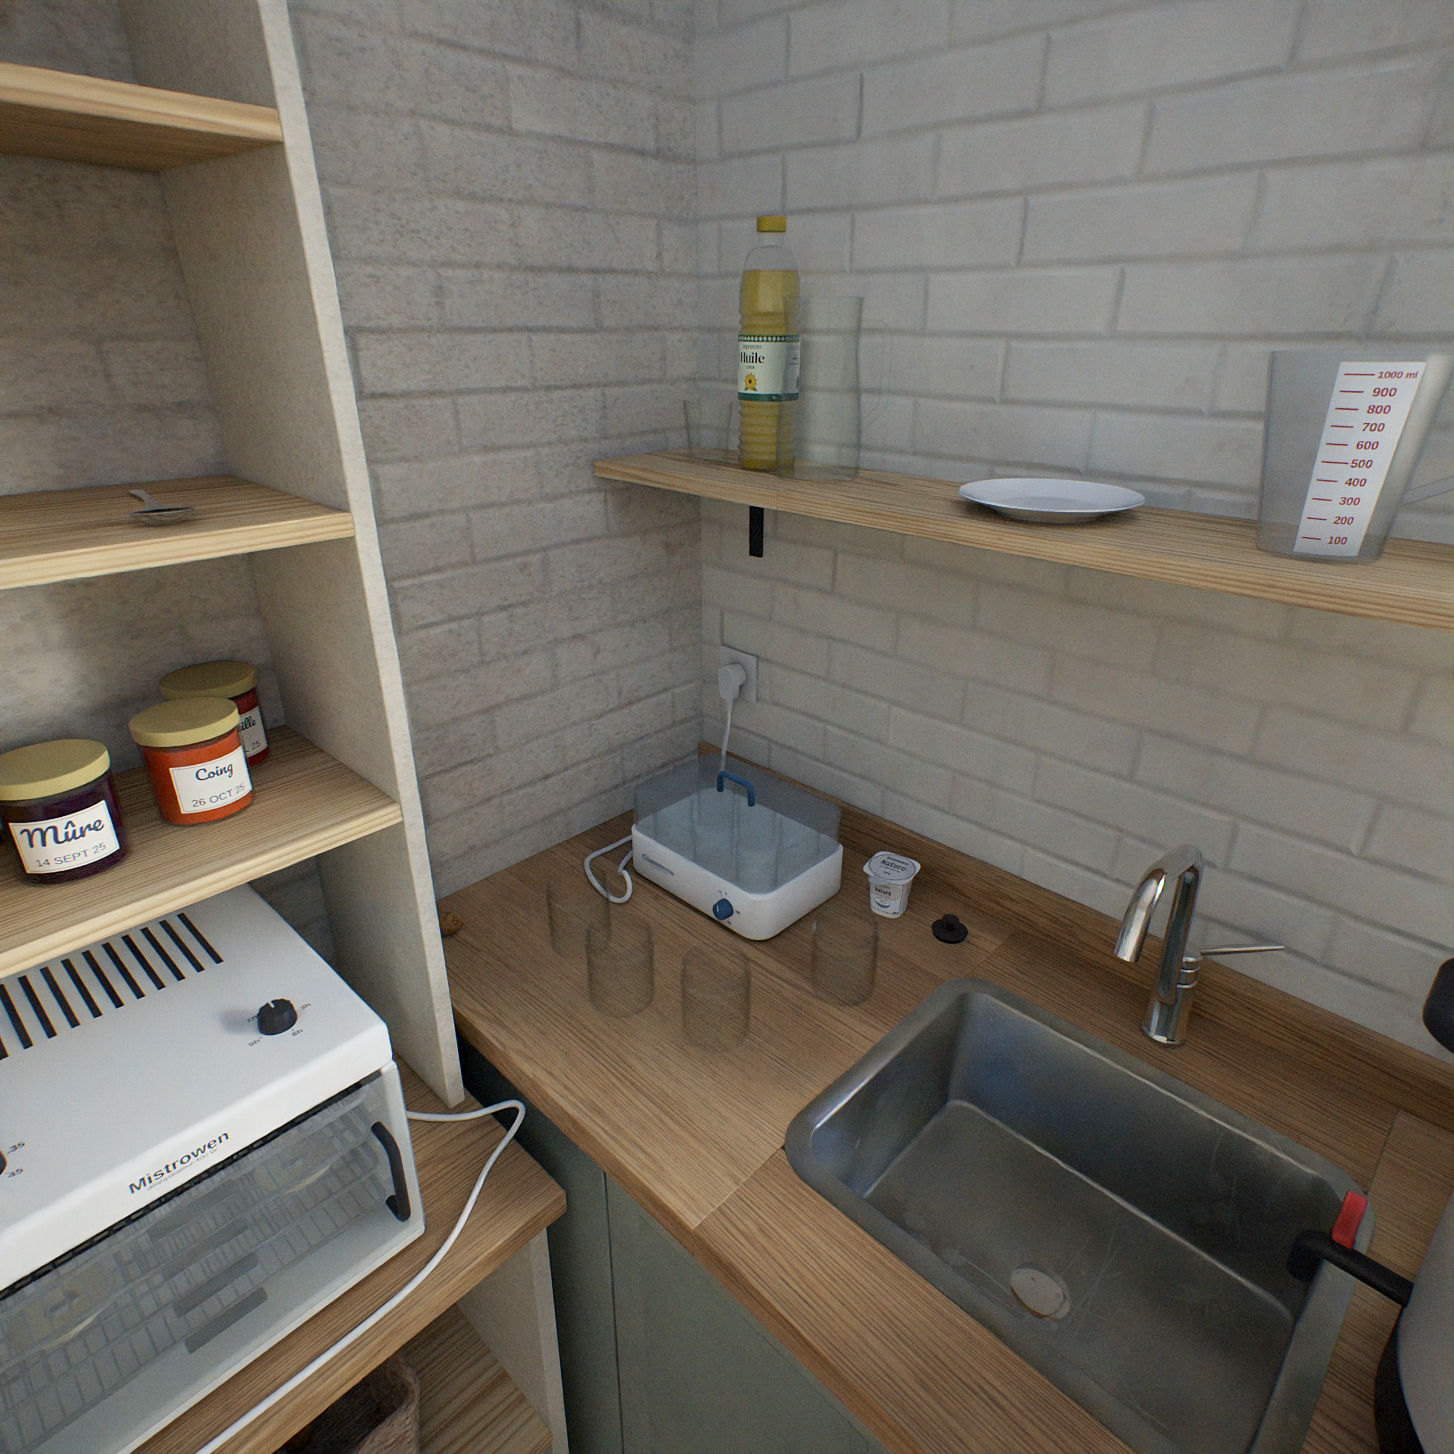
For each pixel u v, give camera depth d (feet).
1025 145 3.111
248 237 2.449
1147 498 3.160
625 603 4.509
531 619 4.127
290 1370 2.617
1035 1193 3.483
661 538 4.559
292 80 2.150
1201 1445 2.748
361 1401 3.731
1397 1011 3.101
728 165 3.965
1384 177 2.516
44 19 2.484
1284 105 2.617
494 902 4.174
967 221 3.317
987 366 3.418
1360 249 2.590
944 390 3.565
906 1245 2.661
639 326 4.102
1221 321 2.863
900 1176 3.542
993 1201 3.450
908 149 3.393
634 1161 2.916
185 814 2.732
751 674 4.755
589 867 4.437
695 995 3.613
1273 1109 3.135
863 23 3.379
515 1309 3.533
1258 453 2.895
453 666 3.905
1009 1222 3.374
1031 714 3.713
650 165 3.914
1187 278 2.893
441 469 3.612
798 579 4.373
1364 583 2.261
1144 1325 3.052
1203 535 2.744
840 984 3.676
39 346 2.648
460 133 3.313
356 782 3.020
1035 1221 3.379
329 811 2.847
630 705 4.736
